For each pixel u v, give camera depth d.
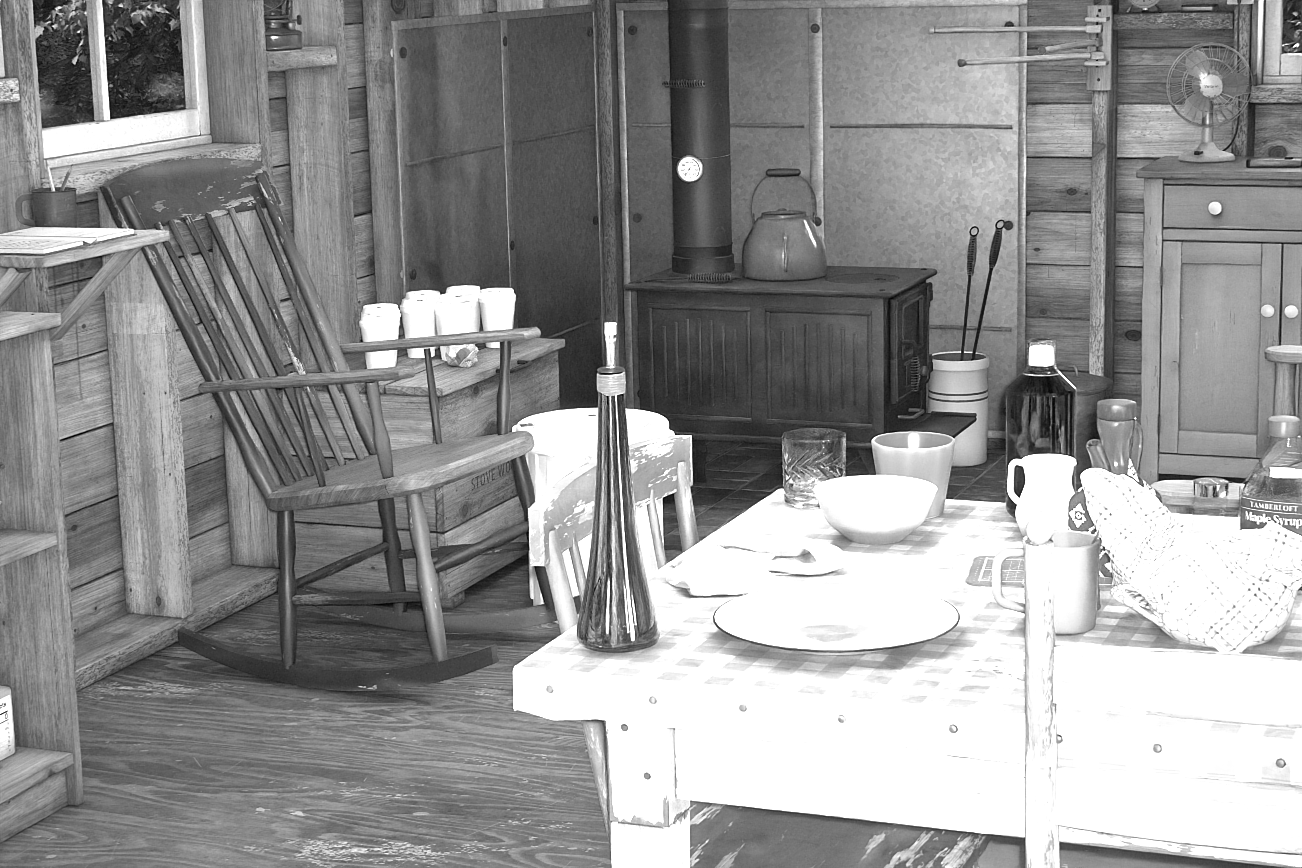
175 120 5.432
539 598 5.420
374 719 4.765
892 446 3.156
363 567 5.574
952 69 6.910
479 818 4.211
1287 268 6.303
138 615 5.385
